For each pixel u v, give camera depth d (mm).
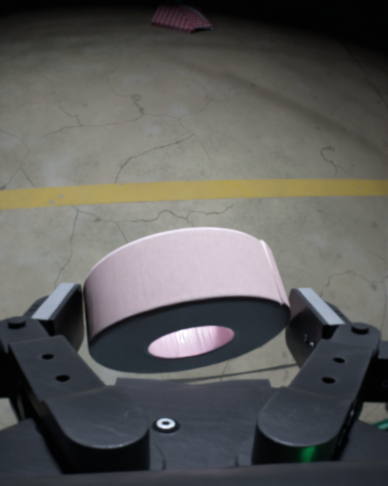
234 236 128
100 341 122
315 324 117
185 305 112
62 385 65
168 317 116
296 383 68
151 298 114
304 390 65
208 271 117
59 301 121
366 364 74
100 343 124
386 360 96
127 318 114
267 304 122
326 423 52
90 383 66
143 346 133
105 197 1358
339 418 53
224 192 1436
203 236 124
